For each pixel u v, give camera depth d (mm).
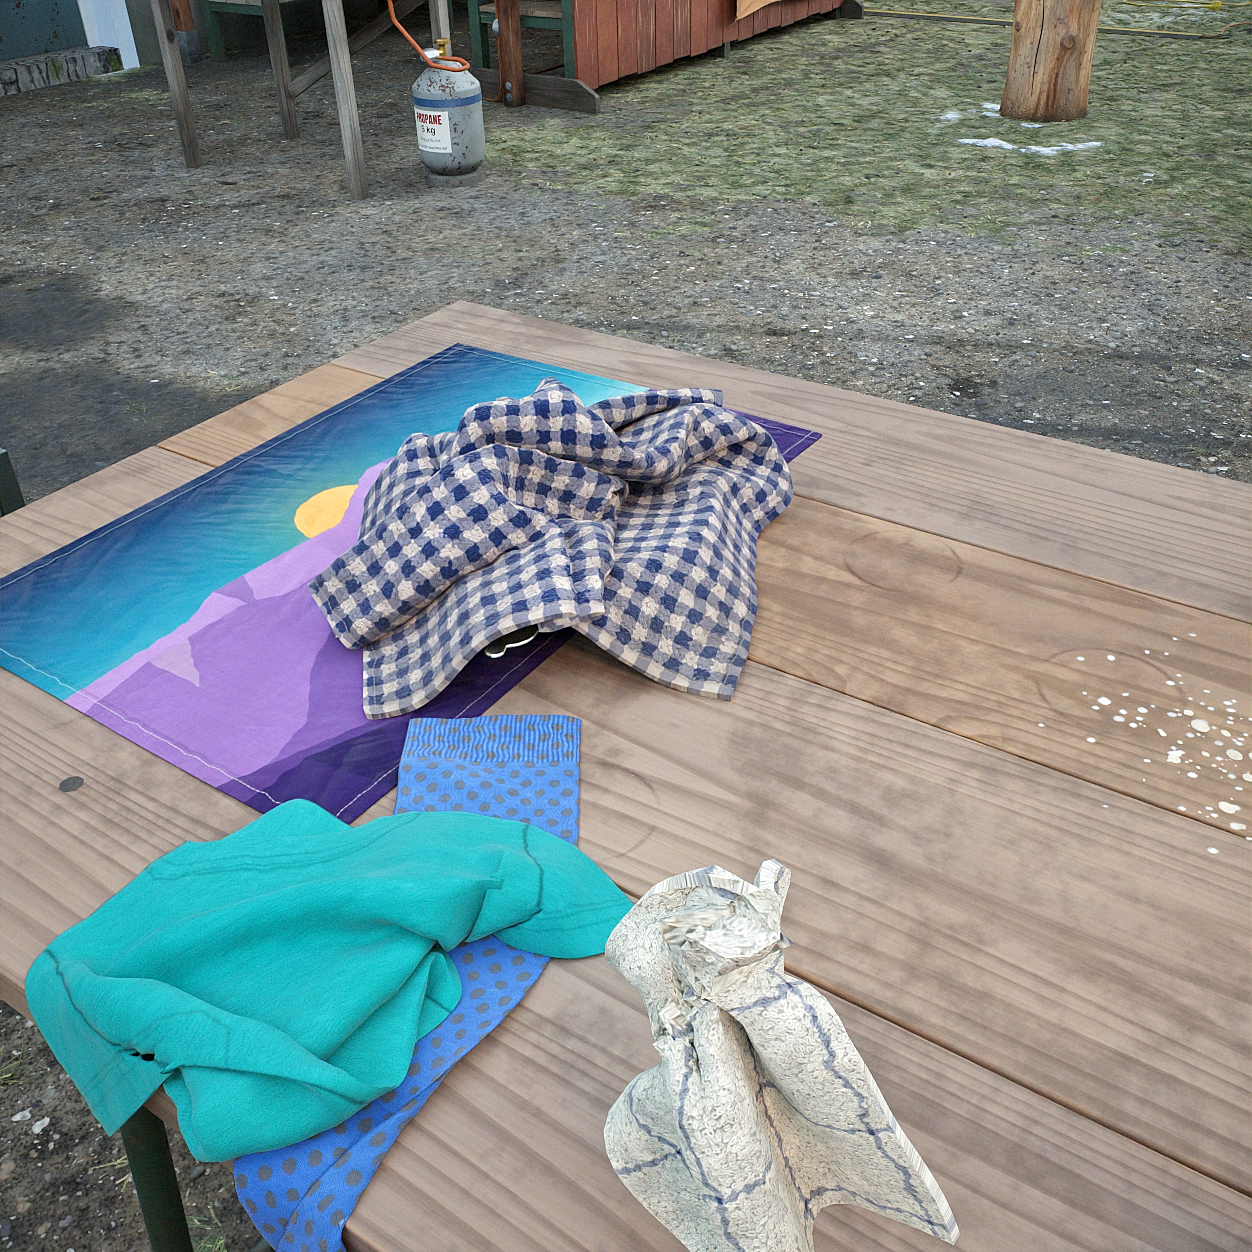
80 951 500
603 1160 428
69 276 3534
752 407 929
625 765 598
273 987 467
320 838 547
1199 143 4462
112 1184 1236
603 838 557
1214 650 663
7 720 637
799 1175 379
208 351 3044
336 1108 422
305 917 482
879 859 542
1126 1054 458
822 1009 327
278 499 824
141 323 3212
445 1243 405
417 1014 466
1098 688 639
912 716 625
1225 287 3248
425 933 478
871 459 855
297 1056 428
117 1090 467
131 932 508
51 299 3379
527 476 684
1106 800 570
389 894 478
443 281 3427
